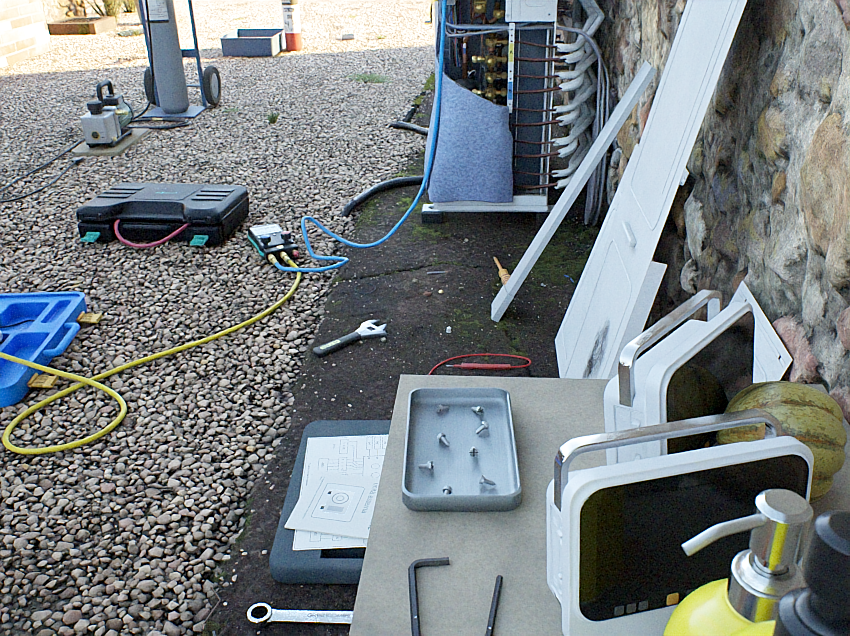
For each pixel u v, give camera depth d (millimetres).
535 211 2589
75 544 1367
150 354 1915
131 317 2087
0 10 5287
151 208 2547
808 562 242
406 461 682
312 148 3502
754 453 504
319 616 1193
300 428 1637
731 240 1224
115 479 1506
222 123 3884
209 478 1495
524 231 2554
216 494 1477
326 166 3243
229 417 1691
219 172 3205
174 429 1646
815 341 888
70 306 2051
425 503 645
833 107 848
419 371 1819
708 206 1343
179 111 4031
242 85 4672
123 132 3603
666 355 613
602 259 1433
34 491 1482
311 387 1766
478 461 704
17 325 2046
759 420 529
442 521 642
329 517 1335
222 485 1500
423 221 2624
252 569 1294
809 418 607
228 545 1358
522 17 2212
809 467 515
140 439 1609
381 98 4284
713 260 1313
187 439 1620
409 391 811
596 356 1324
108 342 1979
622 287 1259
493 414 767
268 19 7161
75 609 1241
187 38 6289
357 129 3716
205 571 1302
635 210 1284
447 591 577
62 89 4667
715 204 1299
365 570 599
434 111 2497
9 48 5384
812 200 876
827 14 878
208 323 2057
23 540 1367
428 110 4023
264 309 2118
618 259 1322
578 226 2582
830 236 838
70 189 3031
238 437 1609
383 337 1964
